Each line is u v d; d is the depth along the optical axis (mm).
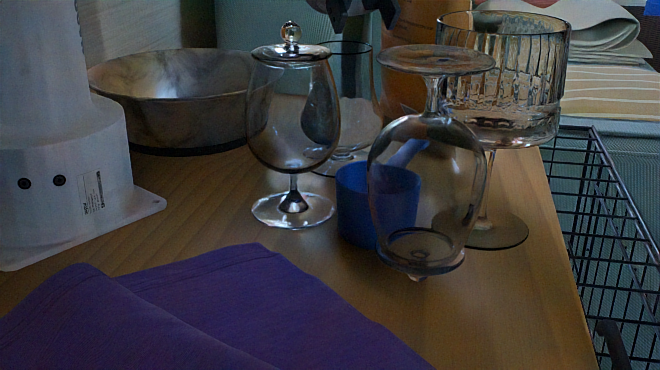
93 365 325
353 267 433
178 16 1076
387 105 708
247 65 710
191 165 587
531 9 1765
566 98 1079
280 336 360
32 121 433
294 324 370
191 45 1140
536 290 411
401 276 424
